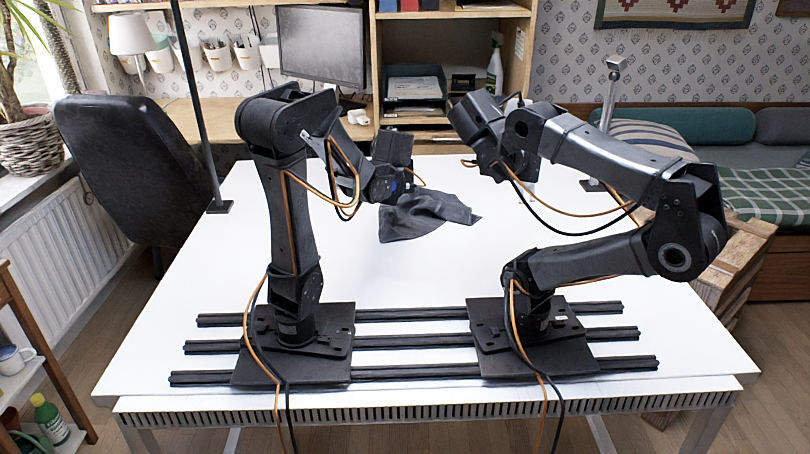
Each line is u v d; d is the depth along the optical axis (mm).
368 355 839
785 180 2021
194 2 2046
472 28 2349
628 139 1957
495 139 728
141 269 2449
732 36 2357
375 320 903
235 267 1068
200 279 1032
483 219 1224
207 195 1630
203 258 1100
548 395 761
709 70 2445
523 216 1233
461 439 1595
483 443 1580
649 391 762
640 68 2446
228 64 2375
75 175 1938
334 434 1620
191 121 2172
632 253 608
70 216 1899
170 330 899
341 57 2066
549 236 1150
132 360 835
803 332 1966
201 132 1179
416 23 2339
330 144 712
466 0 1947
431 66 2200
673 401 769
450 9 1800
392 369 789
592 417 1405
